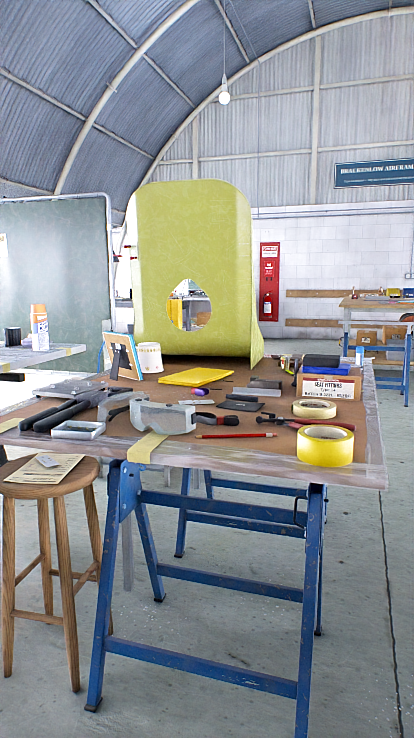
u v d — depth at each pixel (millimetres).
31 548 2013
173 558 1936
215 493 2519
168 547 2015
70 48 5693
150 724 1216
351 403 1258
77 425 1055
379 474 804
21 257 4462
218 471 2806
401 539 2068
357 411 1183
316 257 8498
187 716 1237
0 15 4751
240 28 7265
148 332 1782
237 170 8729
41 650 1460
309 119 8207
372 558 1929
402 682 1338
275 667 1392
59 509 1243
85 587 1757
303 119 8242
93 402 1225
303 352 7269
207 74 8016
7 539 1291
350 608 1638
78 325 4418
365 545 2023
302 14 7435
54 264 4369
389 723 1215
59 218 4266
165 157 9092
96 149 7507
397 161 7833
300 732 1103
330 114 8101
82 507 2372
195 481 2114
